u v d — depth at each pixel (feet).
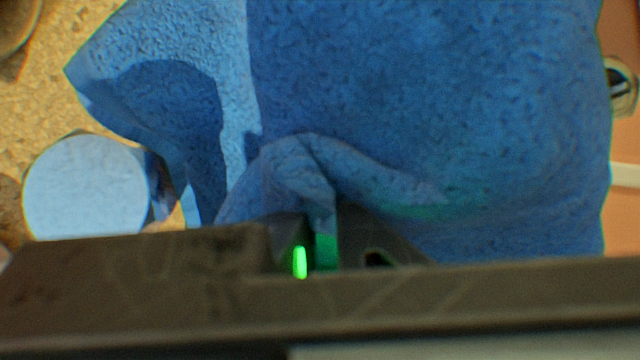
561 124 0.281
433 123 0.311
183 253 0.180
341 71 0.321
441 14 0.289
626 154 0.518
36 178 0.365
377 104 0.327
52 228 0.363
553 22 0.281
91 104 0.402
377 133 0.341
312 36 0.313
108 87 0.417
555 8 0.282
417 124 0.320
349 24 0.302
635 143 0.519
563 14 0.282
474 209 0.302
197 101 0.432
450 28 0.291
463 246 0.380
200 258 0.177
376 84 0.319
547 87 0.277
